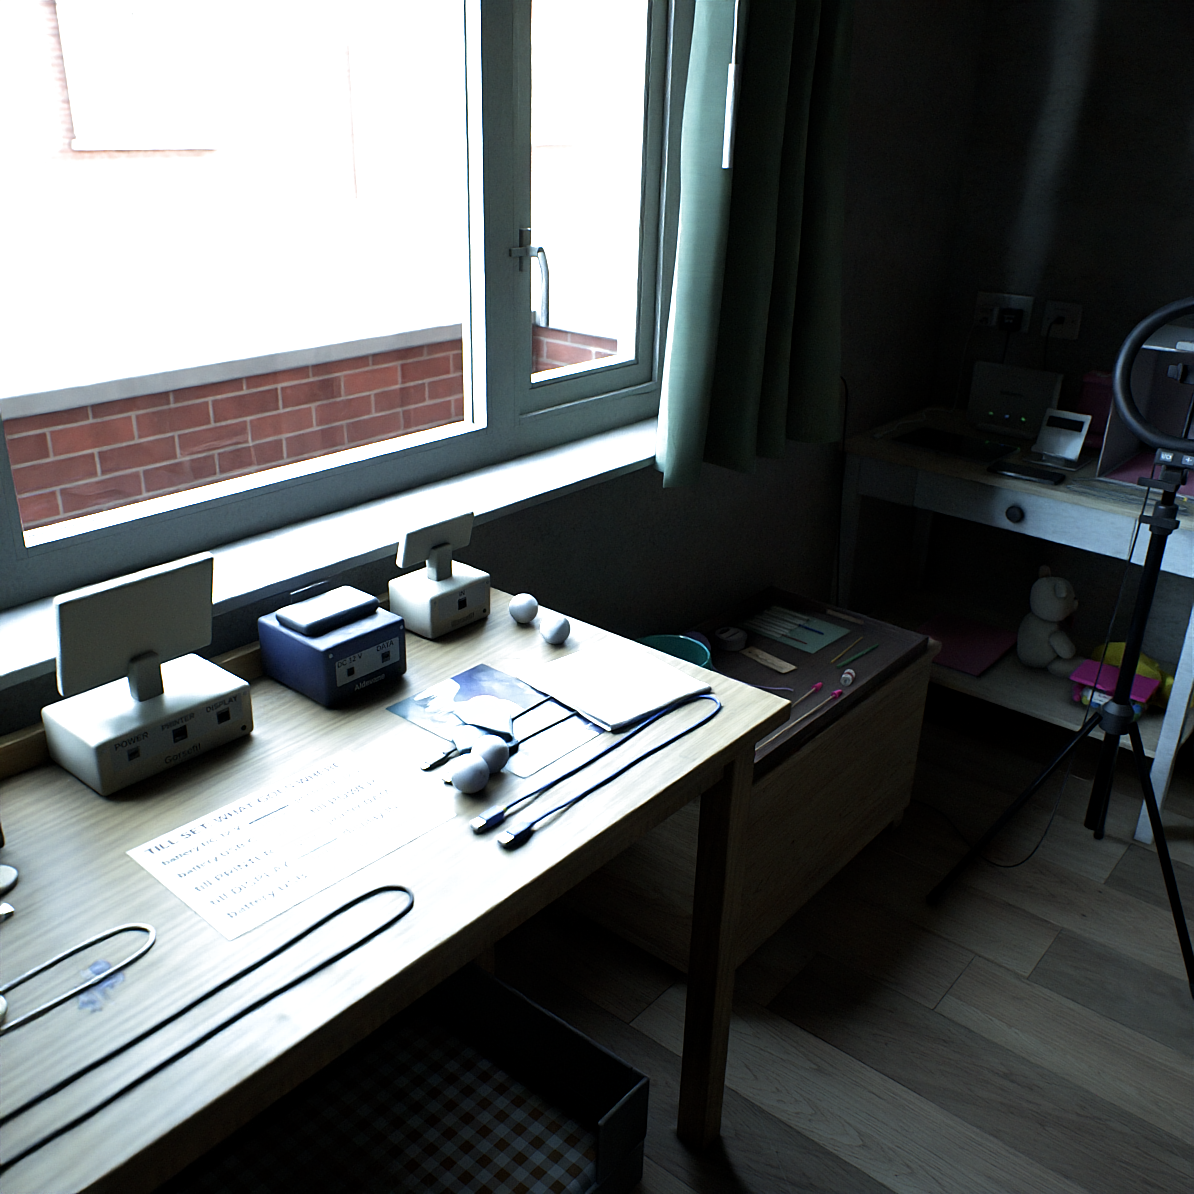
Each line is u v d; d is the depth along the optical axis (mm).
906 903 2293
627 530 2153
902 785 2456
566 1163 1632
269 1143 1648
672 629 2377
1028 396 2731
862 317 2650
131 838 1162
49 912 1055
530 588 1976
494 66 1760
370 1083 1752
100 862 1125
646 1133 1656
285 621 1423
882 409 2869
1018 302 2855
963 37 2655
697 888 1571
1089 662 2660
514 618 1650
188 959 1004
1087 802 2650
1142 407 2607
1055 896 2329
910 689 2331
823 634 2370
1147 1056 1942
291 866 1127
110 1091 871
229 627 1508
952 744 2872
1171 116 2532
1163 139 2556
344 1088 1742
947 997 2056
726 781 1477
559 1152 1649
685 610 2397
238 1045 916
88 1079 881
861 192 2486
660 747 1354
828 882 2347
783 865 2069
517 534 1909
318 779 1270
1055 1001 2055
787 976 2091
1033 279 2824
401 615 1617
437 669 1521
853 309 2605
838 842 2253
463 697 1451
